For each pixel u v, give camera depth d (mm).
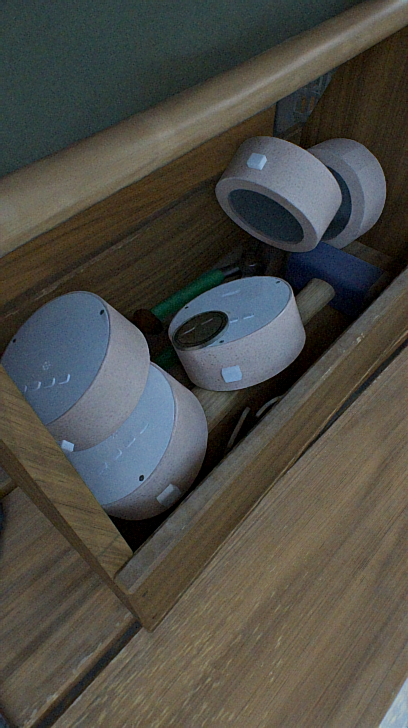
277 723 258
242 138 671
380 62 384
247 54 721
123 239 359
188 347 320
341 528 322
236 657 276
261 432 251
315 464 352
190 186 595
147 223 371
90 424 274
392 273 468
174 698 265
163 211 381
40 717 266
